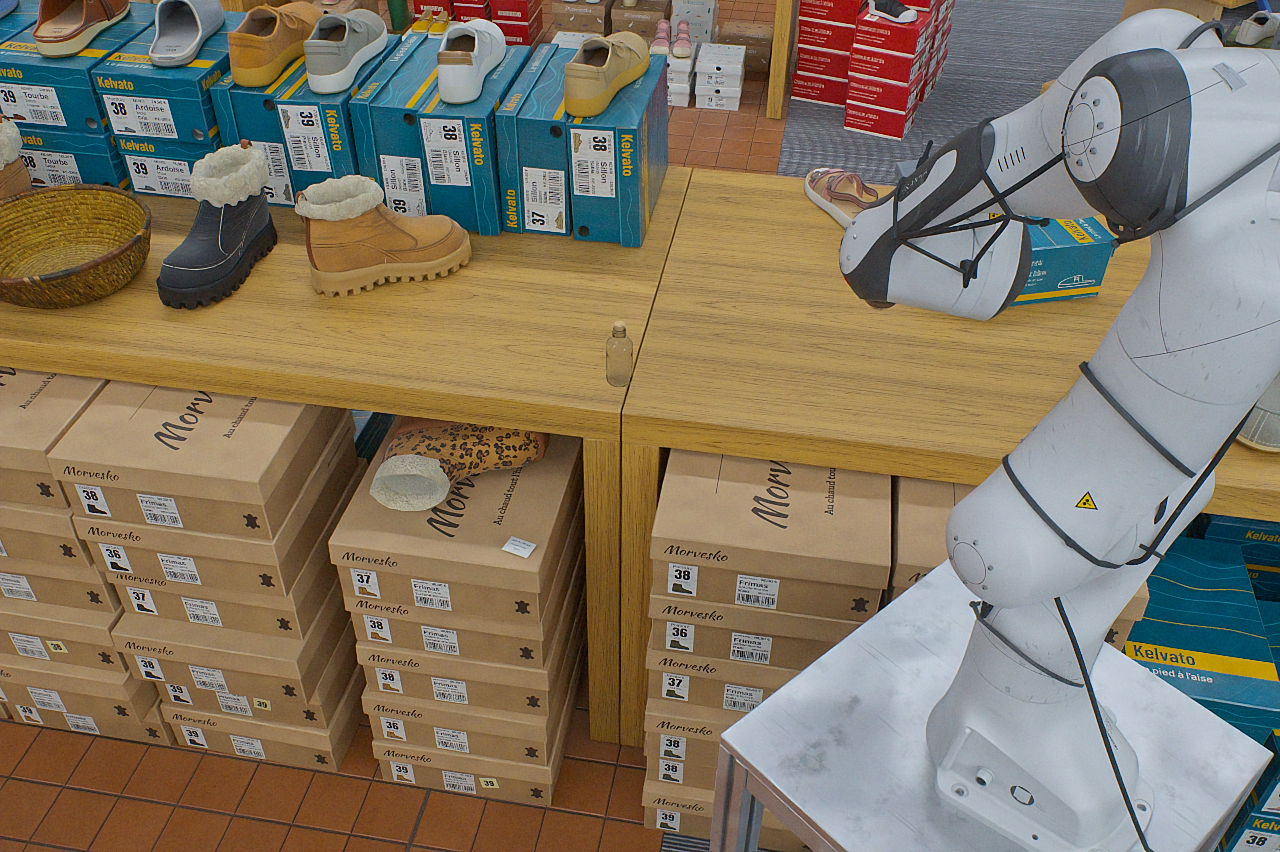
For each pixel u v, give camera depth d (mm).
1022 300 1843
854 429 1600
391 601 1744
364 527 1703
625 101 1909
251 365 1691
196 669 1877
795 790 1124
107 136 2009
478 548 1673
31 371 1784
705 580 1571
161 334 1748
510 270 1907
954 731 1102
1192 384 767
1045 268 1810
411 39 2102
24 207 1901
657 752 1814
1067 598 997
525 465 1817
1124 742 1088
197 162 1829
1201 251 736
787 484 1611
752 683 1693
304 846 1964
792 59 4704
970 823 1100
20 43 2009
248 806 2021
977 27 5019
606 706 2061
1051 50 4827
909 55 3935
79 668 1946
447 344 1740
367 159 1952
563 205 1954
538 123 1866
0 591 1895
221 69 1977
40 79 1955
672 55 4266
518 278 1888
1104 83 734
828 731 1178
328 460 1842
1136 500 848
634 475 1693
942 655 1258
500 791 2024
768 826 1919
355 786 2056
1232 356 745
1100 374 829
